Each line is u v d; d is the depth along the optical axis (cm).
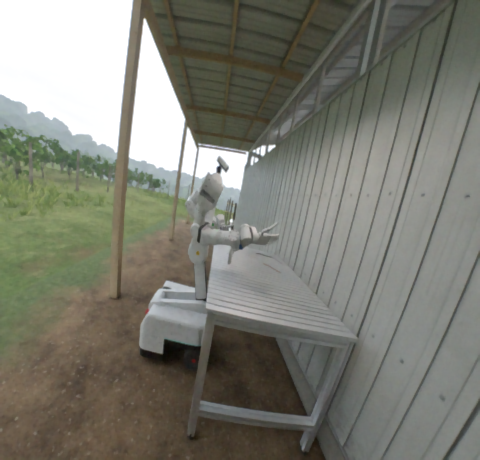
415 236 67.3
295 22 155.2
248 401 115.8
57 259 204.2
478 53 51.5
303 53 186.8
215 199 101.5
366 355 81.2
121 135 145.4
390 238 78.7
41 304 136.1
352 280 98.0
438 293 56.6
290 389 131.8
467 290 49.0
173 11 160.9
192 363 125.6
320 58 180.5
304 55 189.5
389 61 88.3
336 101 136.8
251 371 140.4
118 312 158.7
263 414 88.6
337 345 77.6
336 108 134.9
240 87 274.7
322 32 158.1
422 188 66.7
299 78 212.2
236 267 127.3
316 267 137.4
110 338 130.4
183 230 554.9
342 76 279.7
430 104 66.8
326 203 134.9
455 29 59.0
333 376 81.9
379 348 75.3
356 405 80.4
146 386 106.8
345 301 100.8
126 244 318.3
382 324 76.0
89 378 99.4
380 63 95.1
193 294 147.2
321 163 150.0
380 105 92.2
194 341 119.8
